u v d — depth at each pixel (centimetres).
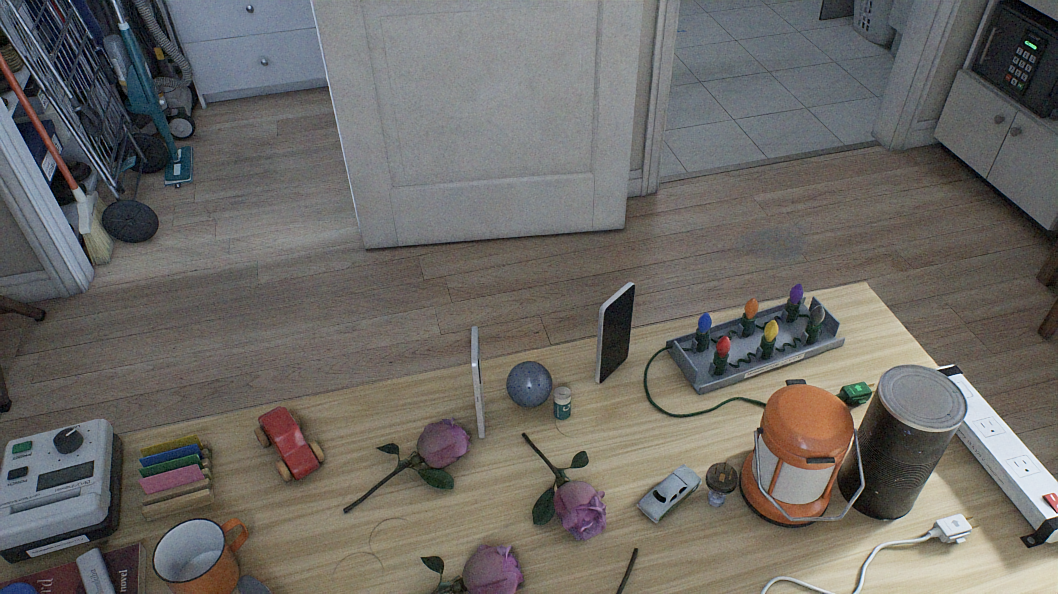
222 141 313.8
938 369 117.7
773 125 315.6
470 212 254.8
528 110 231.6
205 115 329.3
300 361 225.4
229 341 231.7
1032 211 257.6
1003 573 97.5
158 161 295.8
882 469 97.3
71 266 241.8
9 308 220.1
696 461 110.5
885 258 254.3
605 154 244.8
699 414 116.6
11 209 223.0
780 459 95.1
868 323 129.9
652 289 245.2
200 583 91.9
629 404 118.2
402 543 102.0
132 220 260.1
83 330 236.2
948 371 117.4
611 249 259.9
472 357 103.2
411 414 117.5
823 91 335.1
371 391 121.0
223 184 291.6
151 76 277.1
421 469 108.1
